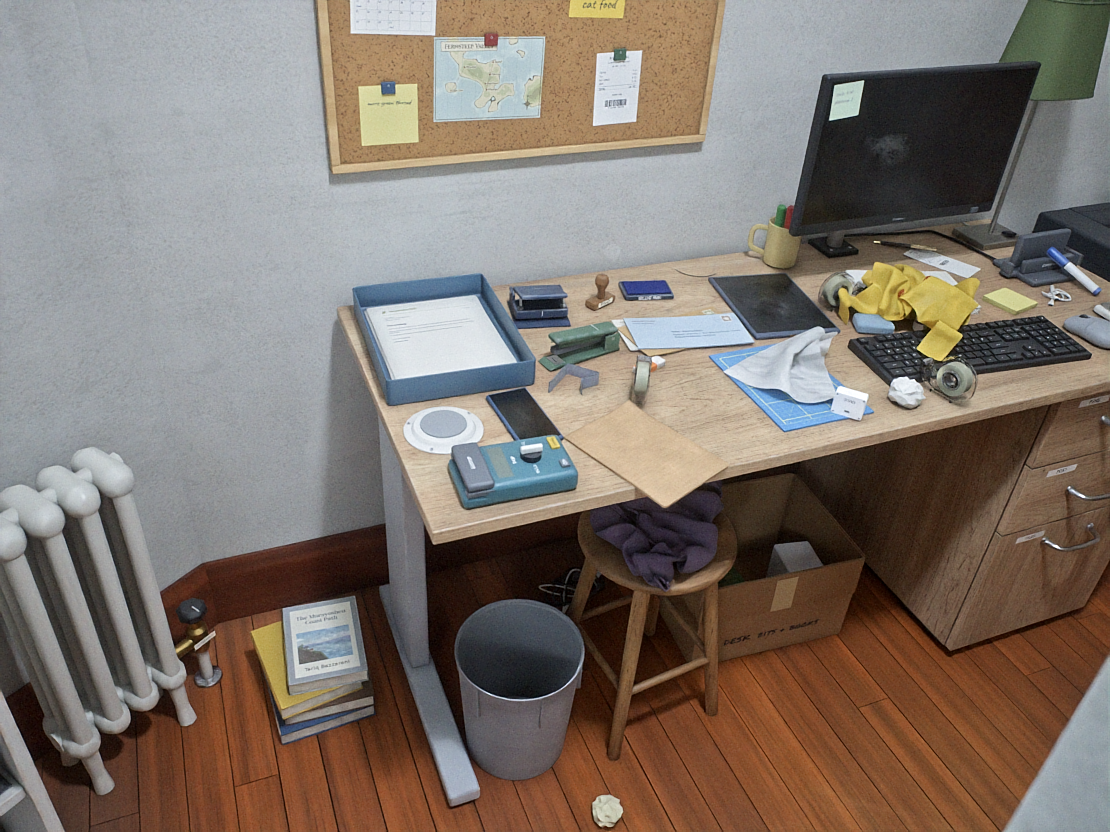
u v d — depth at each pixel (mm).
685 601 1966
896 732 1900
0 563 1402
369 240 1699
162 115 1451
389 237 1710
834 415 1502
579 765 1800
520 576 2215
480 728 1695
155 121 1452
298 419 1856
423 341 1619
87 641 1545
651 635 2078
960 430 1900
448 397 1496
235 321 1689
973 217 2259
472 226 1762
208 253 1600
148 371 1668
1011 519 1825
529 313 1694
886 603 2201
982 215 2267
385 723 1857
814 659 2049
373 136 1578
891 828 1723
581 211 1834
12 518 1392
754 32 1757
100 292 1529
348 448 1942
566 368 1562
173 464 1797
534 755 1721
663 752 1833
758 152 1914
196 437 1792
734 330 1708
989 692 1997
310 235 1651
